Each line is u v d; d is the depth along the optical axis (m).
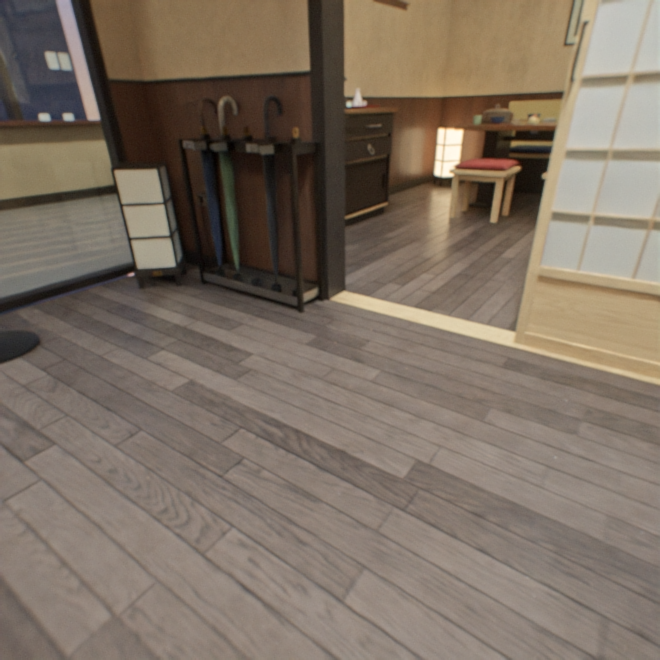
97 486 1.171
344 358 1.737
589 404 1.450
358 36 3.787
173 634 0.843
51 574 0.957
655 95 1.309
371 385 1.565
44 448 1.308
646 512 1.073
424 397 1.496
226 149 2.002
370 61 4.008
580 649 0.813
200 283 2.514
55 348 1.852
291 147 1.792
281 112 1.981
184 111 2.341
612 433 1.323
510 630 0.839
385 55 4.171
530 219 3.737
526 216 3.839
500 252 2.937
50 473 1.218
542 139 3.942
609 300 1.567
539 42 4.614
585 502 1.099
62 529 1.056
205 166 2.222
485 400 1.476
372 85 4.123
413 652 0.809
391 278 2.536
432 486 1.147
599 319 1.609
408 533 1.024
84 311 2.187
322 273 2.184
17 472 1.225
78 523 1.070
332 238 2.147
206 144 2.075
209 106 2.227
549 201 1.546
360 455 1.252
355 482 1.163
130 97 2.389
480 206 4.187
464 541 1.004
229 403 1.484
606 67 1.347
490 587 0.911
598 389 1.524
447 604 0.881
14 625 0.869
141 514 1.087
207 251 2.679
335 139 1.974
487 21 4.802
